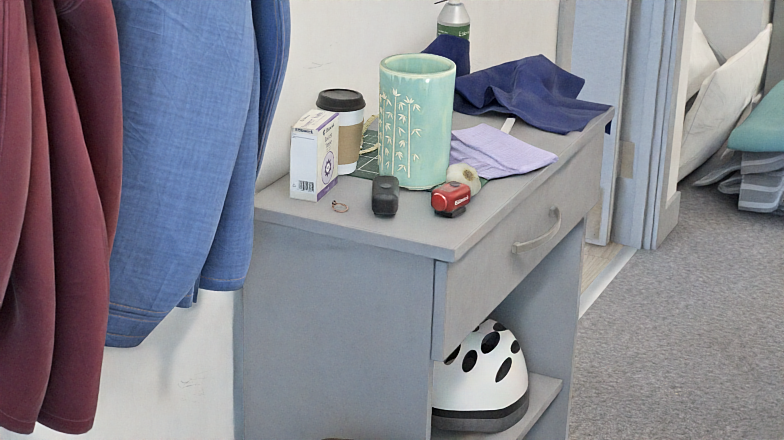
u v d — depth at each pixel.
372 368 2.002
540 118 2.326
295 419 2.086
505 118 2.342
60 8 1.383
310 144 1.982
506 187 2.080
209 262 1.819
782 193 4.273
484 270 2.034
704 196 4.542
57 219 1.408
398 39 2.400
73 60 1.430
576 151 2.268
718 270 4.058
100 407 1.822
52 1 1.347
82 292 1.427
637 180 4.102
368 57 2.313
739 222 4.366
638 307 3.838
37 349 1.417
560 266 2.525
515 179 2.108
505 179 2.107
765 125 4.396
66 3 1.373
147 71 1.605
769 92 4.731
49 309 1.399
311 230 1.965
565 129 2.287
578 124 2.312
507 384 2.418
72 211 1.400
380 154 2.063
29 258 1.369
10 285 1.437
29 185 1.343
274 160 2.103
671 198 4.259
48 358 1.429
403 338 1.966
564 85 2.455
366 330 1.986
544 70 2.399
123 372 1.854
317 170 1.992
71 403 1.476
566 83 2.454
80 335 1.444
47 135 1.350
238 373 2.126
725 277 4.018
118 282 1.668
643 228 4.151
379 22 2.325
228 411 2.120
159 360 1.926
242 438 2.175
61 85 1.363
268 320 2.049
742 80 4.477
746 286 3.971
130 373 1.869
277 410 2.094
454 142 2.165
